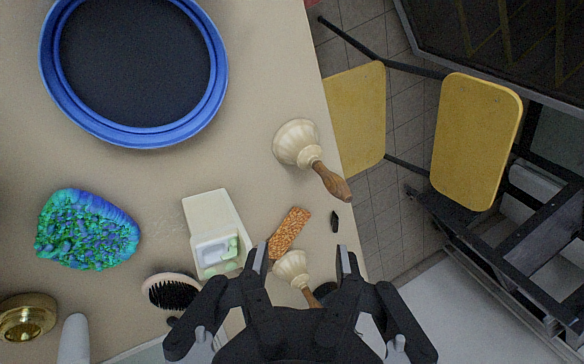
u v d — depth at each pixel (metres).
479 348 2.266
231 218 0.457
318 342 0.155
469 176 0.855
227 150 0.480
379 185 1.945
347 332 0.171
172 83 0.390
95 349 0.586
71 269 0.475
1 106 0.334
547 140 2.114
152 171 0.446
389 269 2.614
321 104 0.509
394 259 2.557
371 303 0.204
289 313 0.182
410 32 1.370
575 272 2.439
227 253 0.443
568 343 1.695
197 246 0.427
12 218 0.400
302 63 0.456
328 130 0.544
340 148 0.996
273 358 0.155
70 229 0.417
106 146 0.402
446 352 2.301
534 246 1.700
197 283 0.570
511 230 2.795
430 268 2.750
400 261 2.622
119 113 0.384
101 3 0.322
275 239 0.617
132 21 0.340
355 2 1.244
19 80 0.329
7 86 0.328
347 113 0.932
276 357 0.155
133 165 0.430
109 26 0.334
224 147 0.475
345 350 0.161
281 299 0.766
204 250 0.452
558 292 2.377
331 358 0.155
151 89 0.383
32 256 0.438
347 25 1.282
